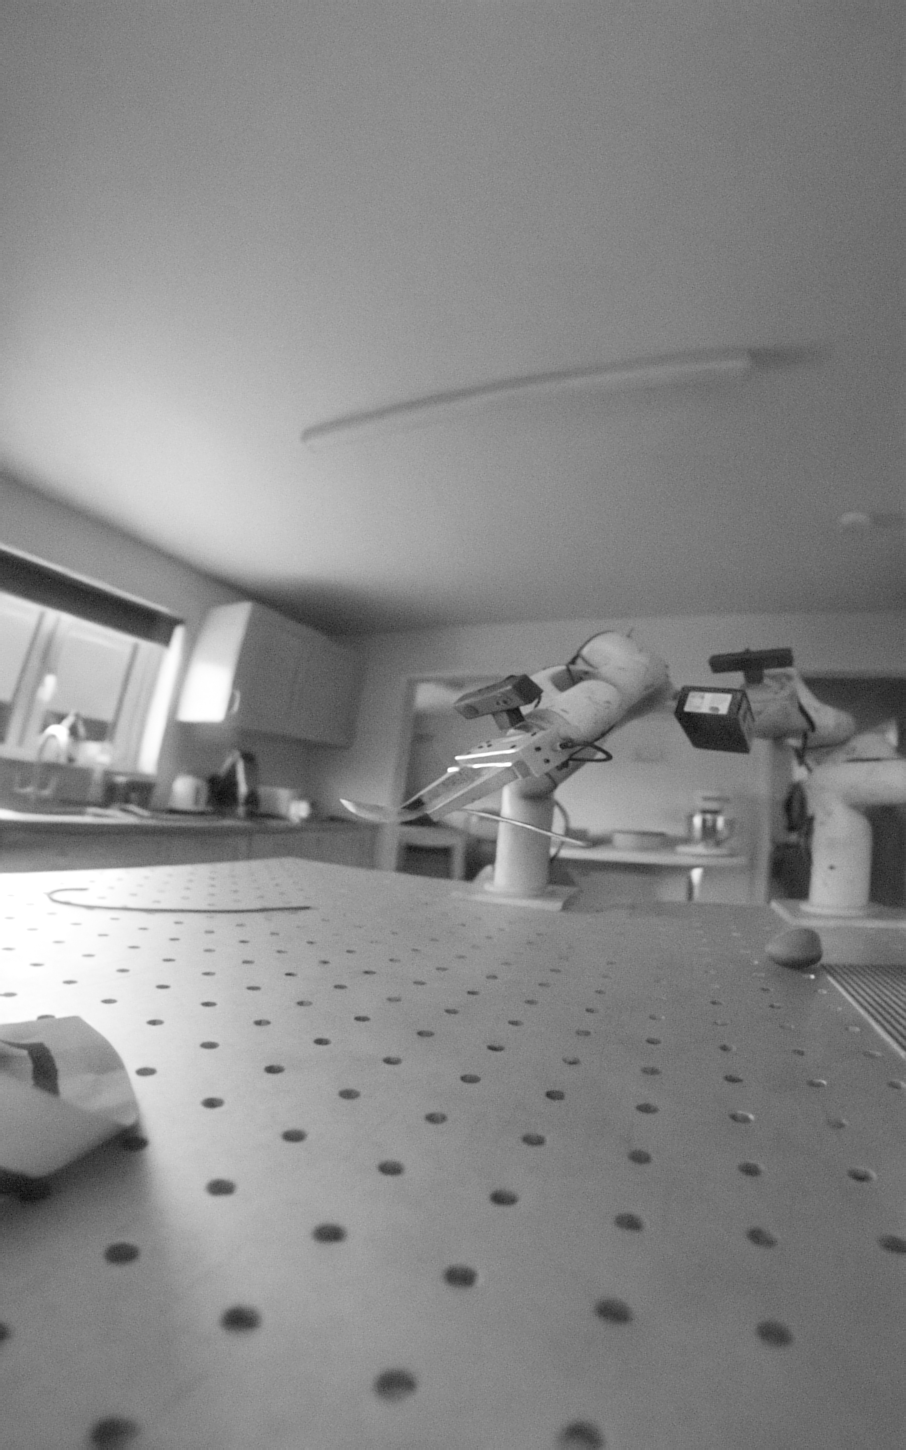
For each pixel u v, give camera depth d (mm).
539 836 920
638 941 625
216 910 612
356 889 890
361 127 463
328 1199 145
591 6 248
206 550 2187
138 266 721
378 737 3104
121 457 1444
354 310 904
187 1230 114
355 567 2353
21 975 308
